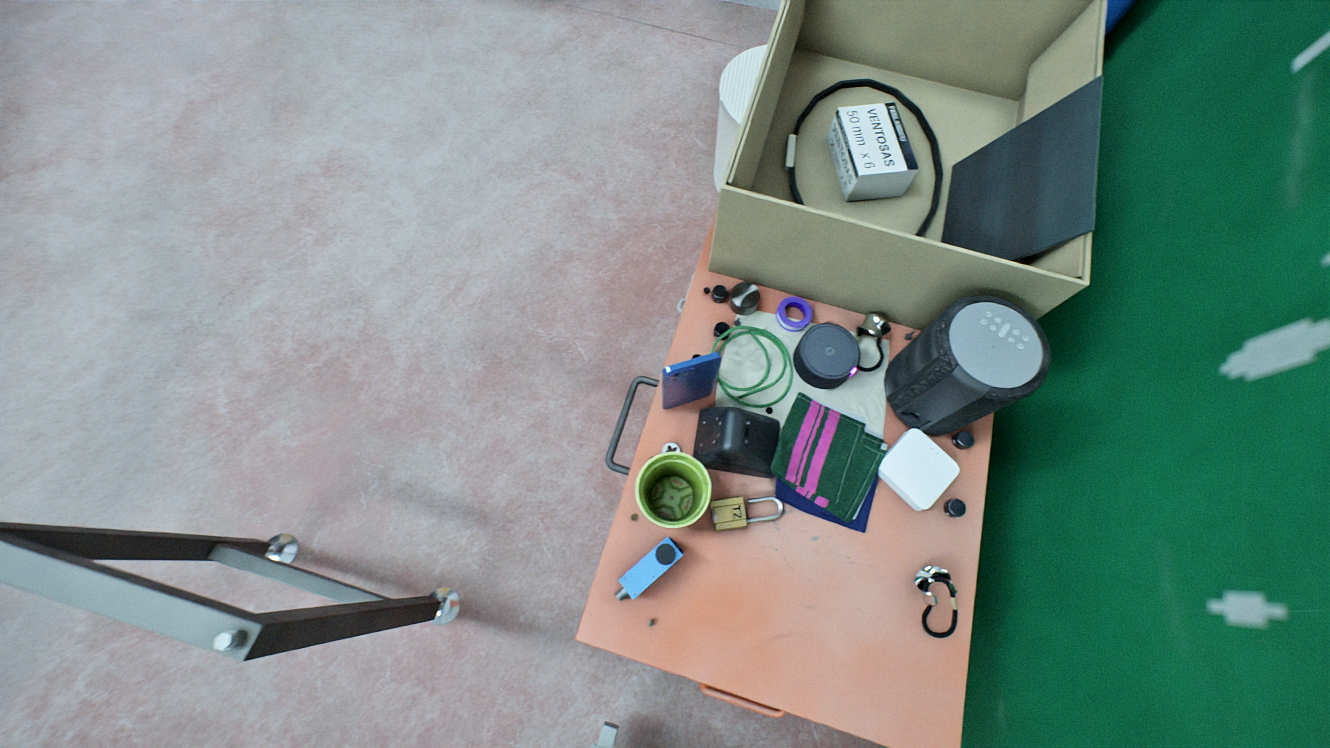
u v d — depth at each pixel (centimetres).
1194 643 59.2
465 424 142.4
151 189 164.4
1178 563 63.4
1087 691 70.7
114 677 122.1
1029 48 94.4
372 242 160.0
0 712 119.6
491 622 126.9
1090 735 68.6
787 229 74.7
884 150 90.3
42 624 125.3
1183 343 71.2
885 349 86.7
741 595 74.2
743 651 71.9
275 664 123.2
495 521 134.4
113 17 186.8
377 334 150.3
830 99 102.8
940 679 71.3
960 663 72.0
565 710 121.3
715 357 68.1
